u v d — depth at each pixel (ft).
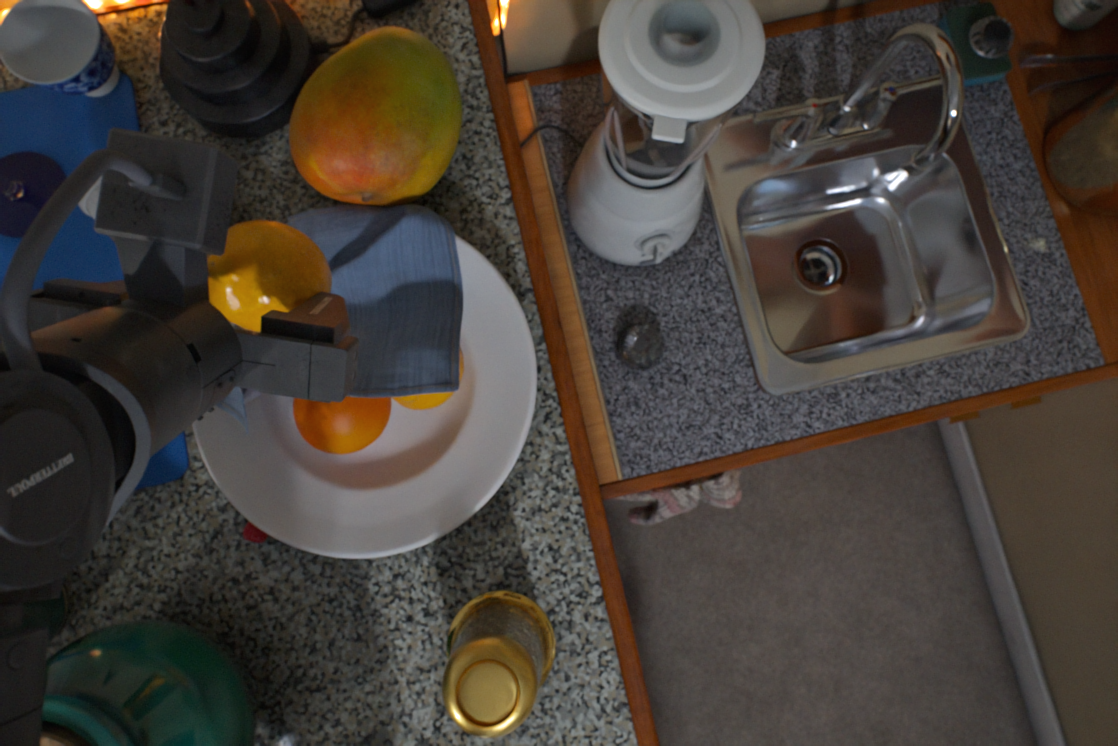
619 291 2.907
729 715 5.049
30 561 0.563
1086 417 3.942
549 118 3.020
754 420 2.832
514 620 1.684
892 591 5.197
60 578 0.635
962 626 5.165
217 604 1.834
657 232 2.591
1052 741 4.861
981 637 5.155
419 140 1.712
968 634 5.157
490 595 1.840
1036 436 4.382
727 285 2.917
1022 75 3.080
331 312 1.161
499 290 1.833
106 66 1.910
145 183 0.795
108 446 0.671
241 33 1.806
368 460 1.862
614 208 2.486
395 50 1.707
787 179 3.042
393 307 1.818
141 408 0.693
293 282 1.205
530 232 1.989
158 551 1.852
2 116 2.022
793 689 5.082
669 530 5.245
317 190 2.012
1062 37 3.110
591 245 2.828
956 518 5.285
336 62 1.701
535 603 1.842
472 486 1.766
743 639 5.131
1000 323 2.897
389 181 1.738
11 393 0.568
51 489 0.591
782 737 5.031
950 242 3.128
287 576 1.847
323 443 1.674
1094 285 2.933
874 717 5.060
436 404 1.738
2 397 0.559
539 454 1.905
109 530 1.859
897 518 5.280
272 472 1.786
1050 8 3.131
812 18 3.102
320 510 1.769
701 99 1.735
